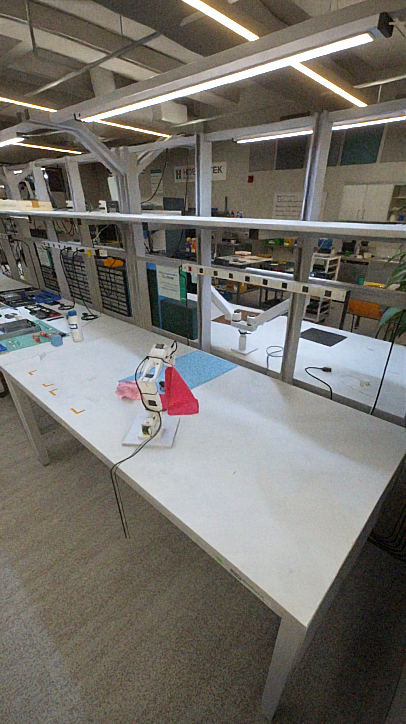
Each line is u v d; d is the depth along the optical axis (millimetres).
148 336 2152
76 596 1400
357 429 1276
